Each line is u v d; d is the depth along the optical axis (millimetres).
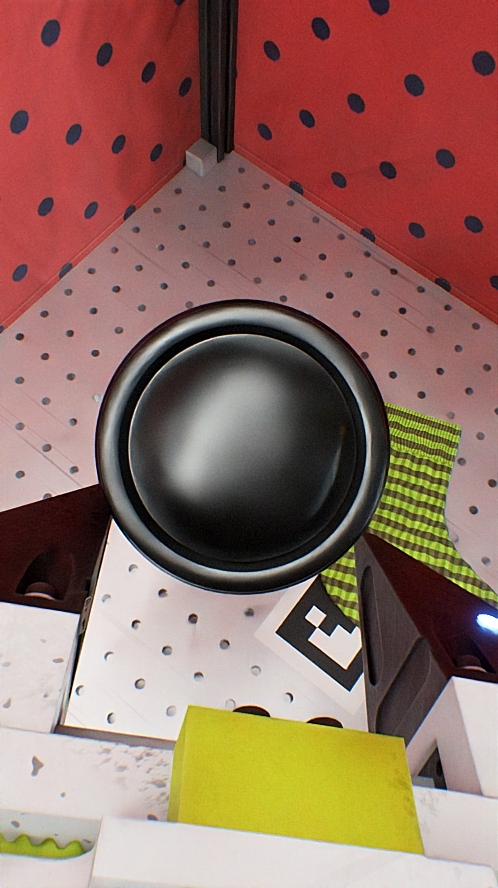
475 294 548
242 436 149
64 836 89
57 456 499
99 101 464
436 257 545
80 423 509
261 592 157
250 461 149
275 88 524
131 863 74
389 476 501
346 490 153
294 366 151
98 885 74
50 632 107
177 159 582
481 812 100
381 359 540
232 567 151
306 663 456
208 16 490
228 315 148
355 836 82
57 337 533
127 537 157
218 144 582
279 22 477
